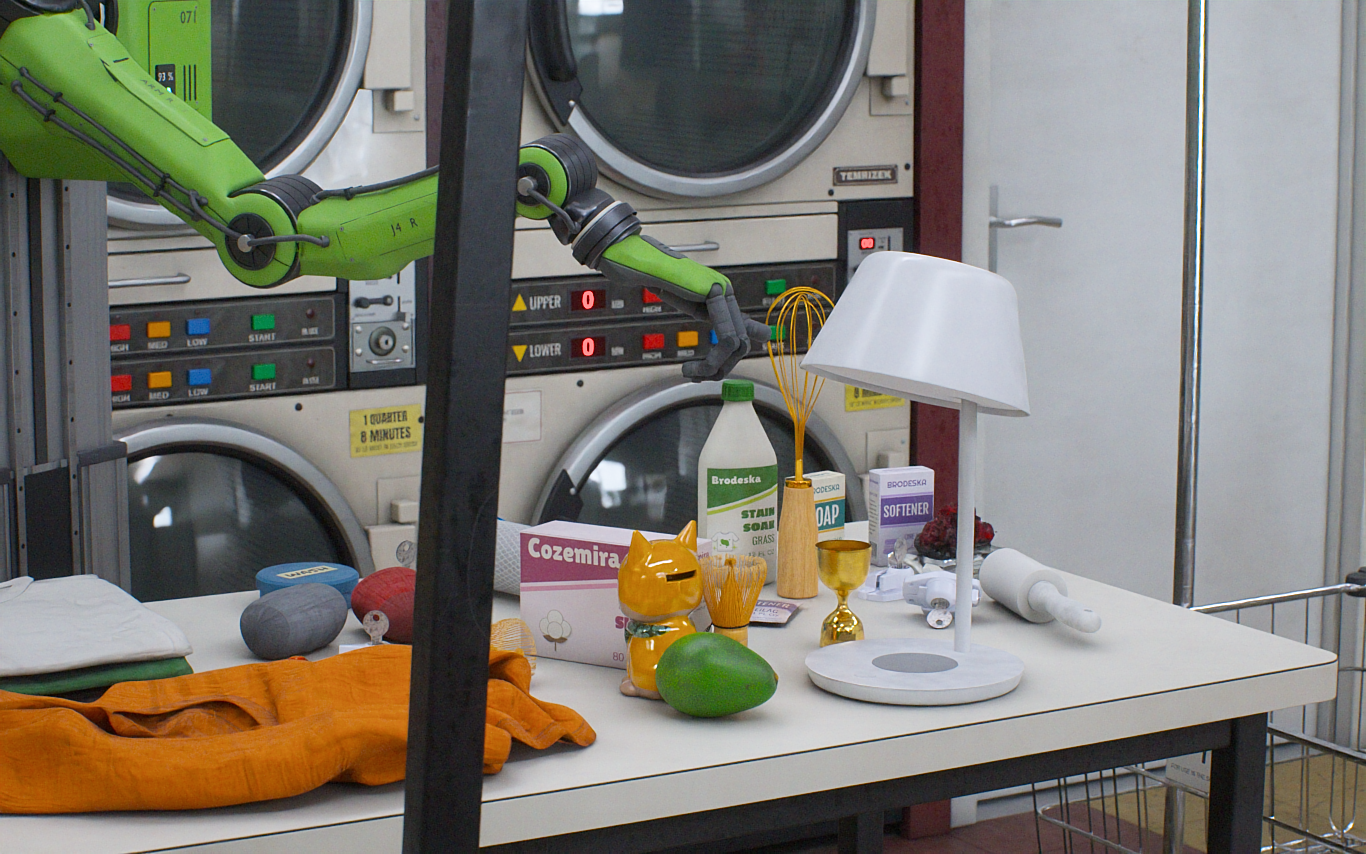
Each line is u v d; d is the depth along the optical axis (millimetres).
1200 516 5302
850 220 4714
